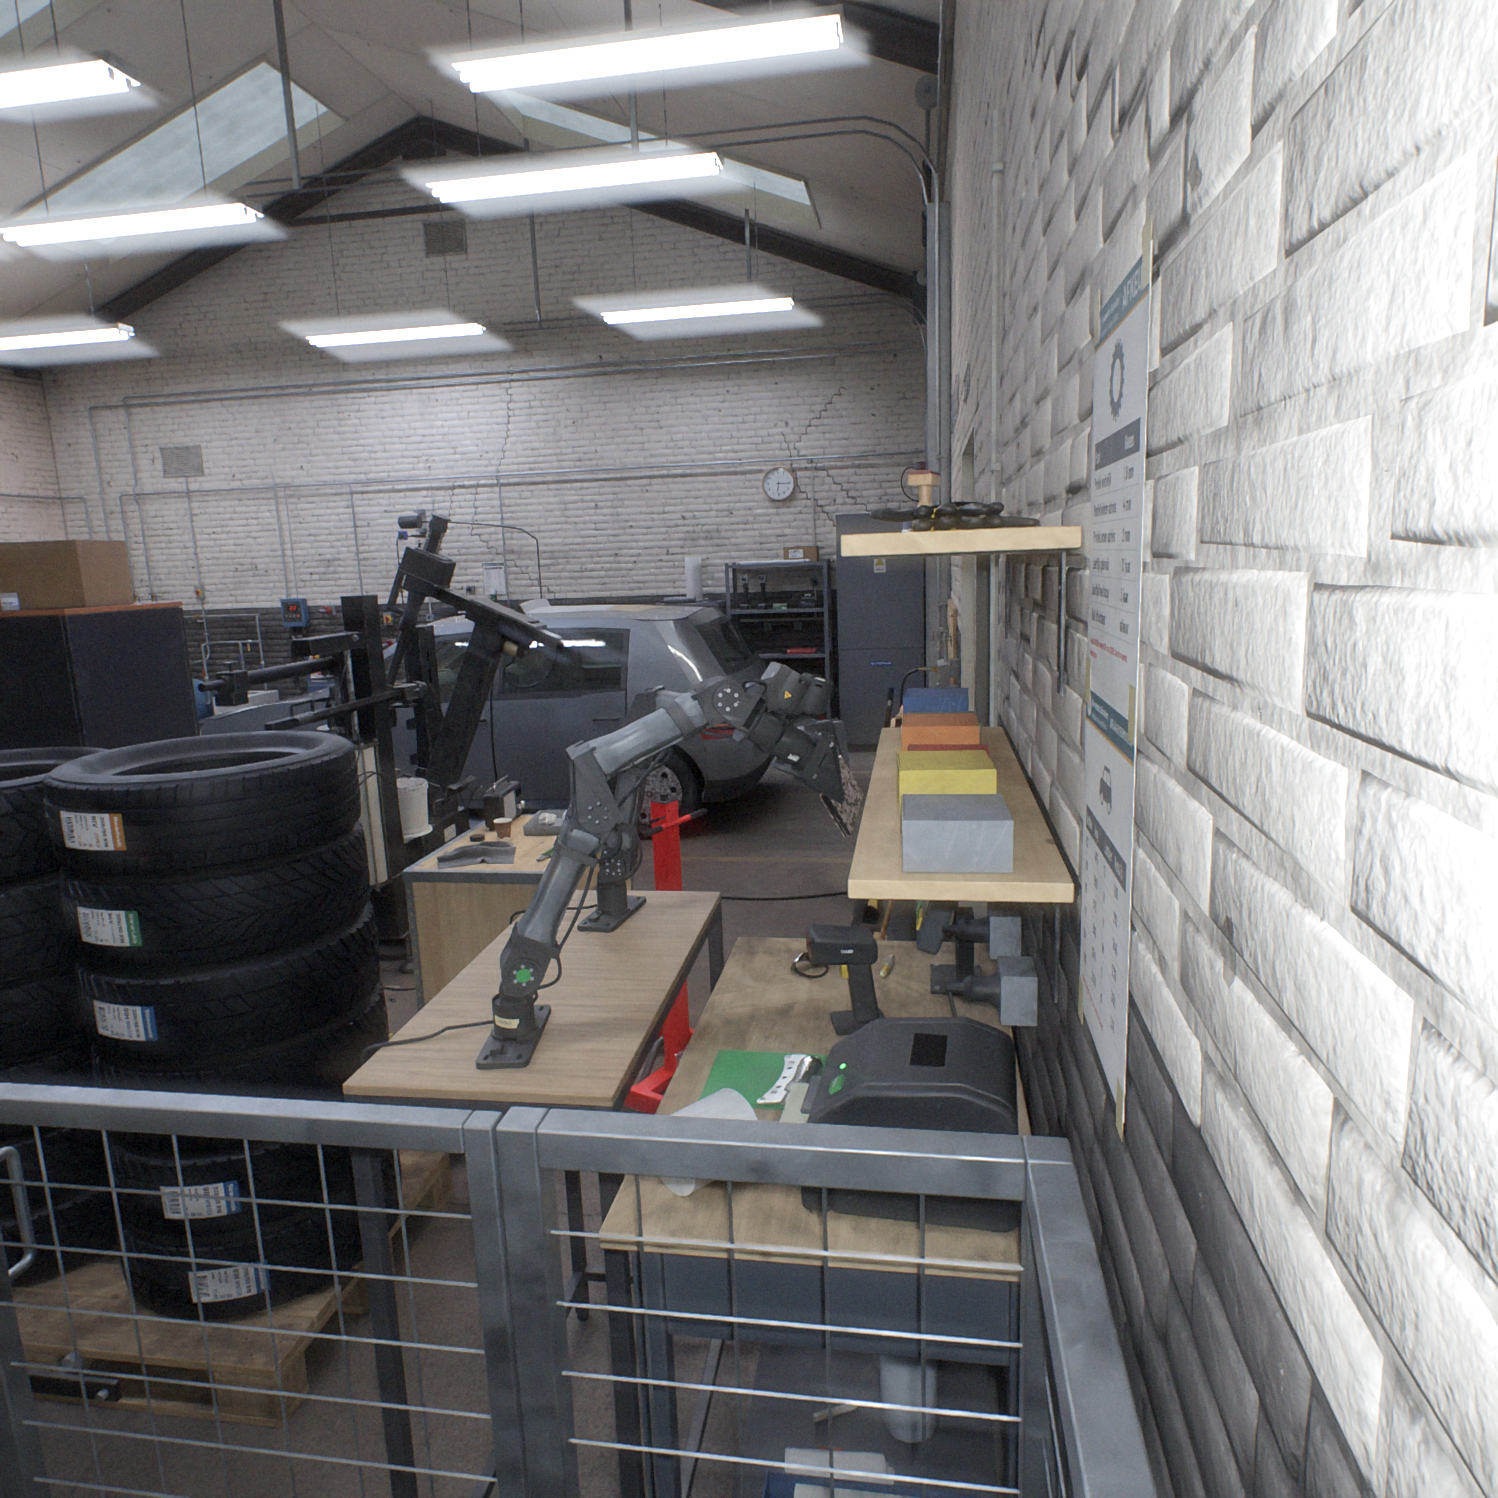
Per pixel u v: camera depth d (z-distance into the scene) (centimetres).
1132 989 71.4
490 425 936.5
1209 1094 52.2
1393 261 31.6
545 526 945.5
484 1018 159.6
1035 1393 89.6
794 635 926.2
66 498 1013.4
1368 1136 34.6
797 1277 114.1
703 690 148.8
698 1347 229.1
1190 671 56.8
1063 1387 63.6
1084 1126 93.7
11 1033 226.6
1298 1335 40.1
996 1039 121.9
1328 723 37.1
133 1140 216.3
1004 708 183.5
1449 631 28.2
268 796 209.8
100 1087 218.9
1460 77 27.6
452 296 920.0
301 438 968.6
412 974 446.4
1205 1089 52.9
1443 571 29.2
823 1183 89.1
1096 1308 68.7
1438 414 29.0
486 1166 95.2
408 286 924.9
